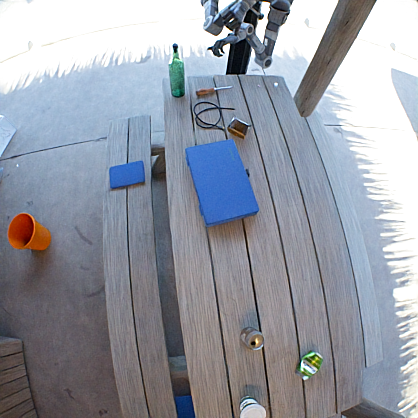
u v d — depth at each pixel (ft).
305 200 3.218
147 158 4.390
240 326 2.614
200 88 3.816
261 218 3.086
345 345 2.557
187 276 2.781
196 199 3.118
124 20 8.072
